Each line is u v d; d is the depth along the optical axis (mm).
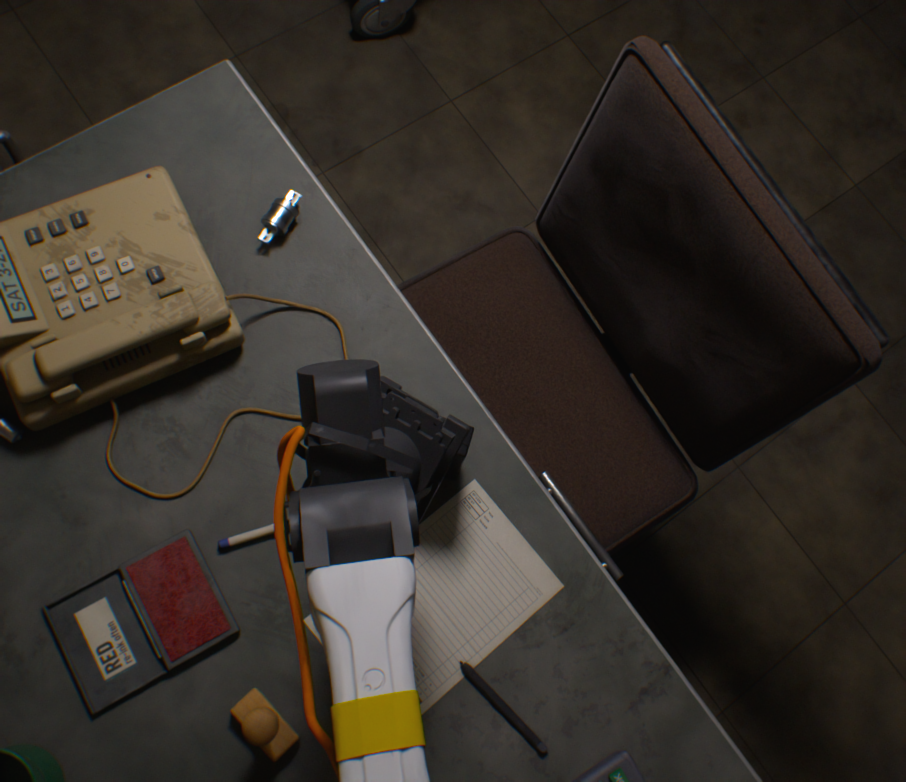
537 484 1038
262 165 1107
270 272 1069
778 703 1740
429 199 1950
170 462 990
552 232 1386
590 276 1344
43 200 1057
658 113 1062
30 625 924
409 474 762
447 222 1940
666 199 1112
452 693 960
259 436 1011
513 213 1968
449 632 977
